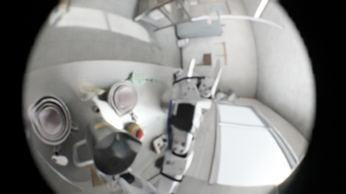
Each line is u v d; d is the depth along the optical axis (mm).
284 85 559
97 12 447
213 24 1586
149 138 429
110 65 218
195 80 1255
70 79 117
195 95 117
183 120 100
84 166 74
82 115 156
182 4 657
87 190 101
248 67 1737
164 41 1841
